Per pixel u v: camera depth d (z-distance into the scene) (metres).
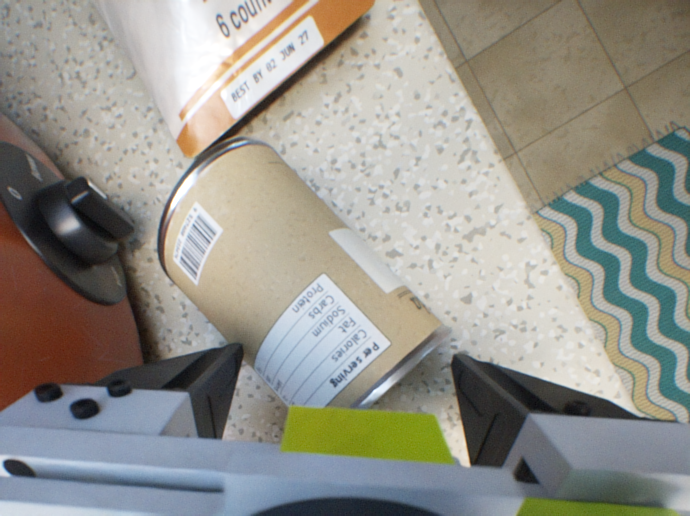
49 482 0.065
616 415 0.090
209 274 0.136
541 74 0.968
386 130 0.187
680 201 0.928
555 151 0.972
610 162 0.952
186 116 0.178
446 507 0.051
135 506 0.061
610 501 0.075
